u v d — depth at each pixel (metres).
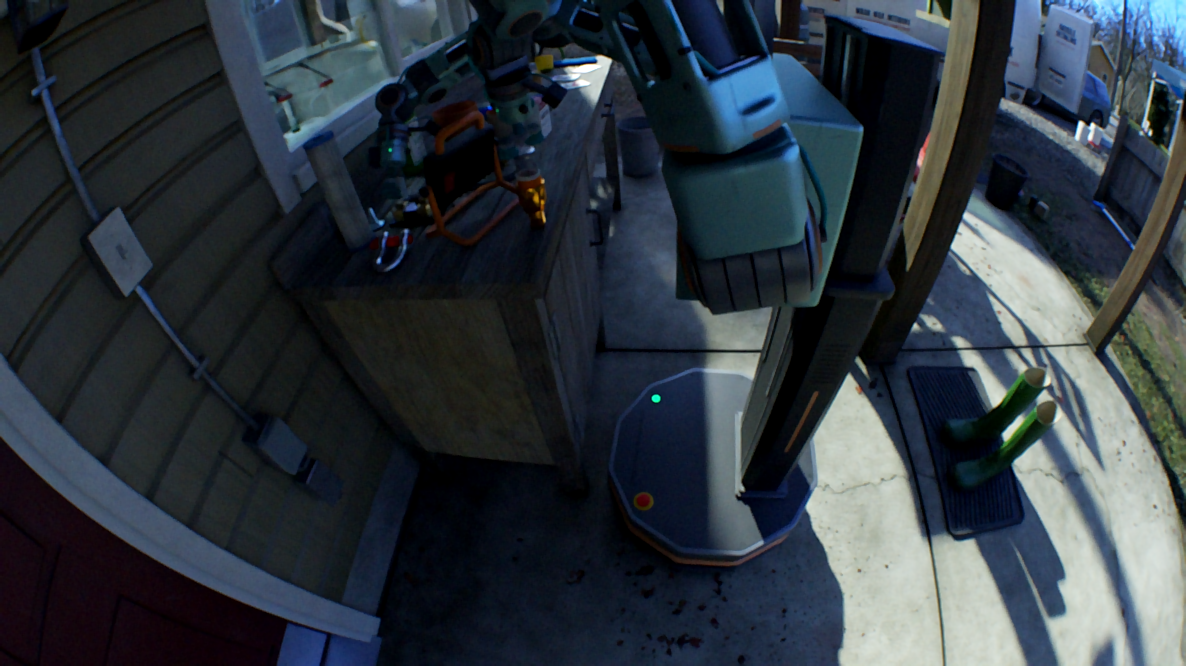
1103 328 1.164
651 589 1.047
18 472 0.189
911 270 1.161
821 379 0.636
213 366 0.610
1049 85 2.845
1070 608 0.568
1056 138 3.728
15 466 0.185
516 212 0.823
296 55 2.564
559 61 1.770
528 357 0.809
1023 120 4.084
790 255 0.286
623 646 0.938
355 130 0.960
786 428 0.748
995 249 1.906
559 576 1.099
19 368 0.192
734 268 0.303
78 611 0.218
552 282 0.808
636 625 0.978
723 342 1.657
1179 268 1.150
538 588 1.076
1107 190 2.138
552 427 0.984
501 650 0.945
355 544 0.971
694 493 0.993
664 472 1.044
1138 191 1.647
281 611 0.654
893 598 0.881
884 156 0.386
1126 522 0.626
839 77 0.413
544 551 1.157
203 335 0.575
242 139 0.626
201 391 0.574
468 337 0.794
